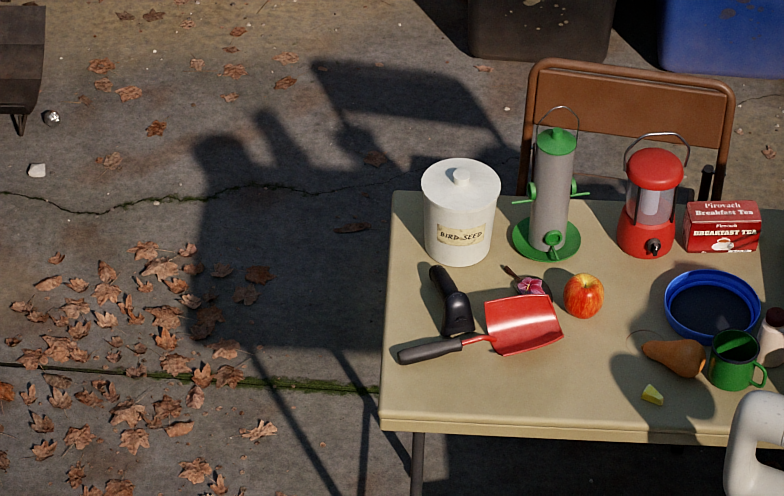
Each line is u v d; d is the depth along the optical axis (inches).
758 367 147.04
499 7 212.33
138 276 193.56
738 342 146.07
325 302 191.61
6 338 187.18
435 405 143.68
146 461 176.83
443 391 144.67
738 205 155.18
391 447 178.72
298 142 208.33
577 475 176.83
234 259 195.57
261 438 179.11
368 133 209.62
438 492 175.10
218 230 198.48
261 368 185.25
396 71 217.18
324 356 186.53
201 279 193.47
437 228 151.64
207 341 187.56
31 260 194.81
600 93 167.44
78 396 181.63
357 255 196.37
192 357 186.04
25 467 175.94
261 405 181.96
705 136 167.80
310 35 221.43
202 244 196.98
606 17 212.32
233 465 176.77
